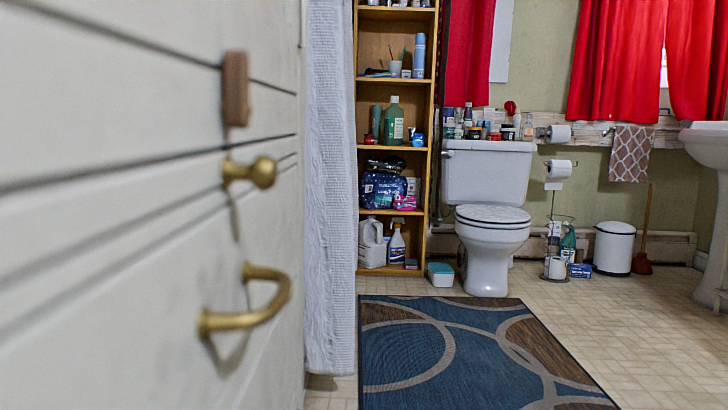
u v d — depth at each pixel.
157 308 0.232
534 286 2.535
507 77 2.836
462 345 1.814
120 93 0.193
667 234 2.959
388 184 2.640
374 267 2.622
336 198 1.330
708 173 2.877
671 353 1.827
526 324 2.023
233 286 0.365
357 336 1.885
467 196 2.637
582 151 2.927
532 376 1.607
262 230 0.460
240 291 0.386
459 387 1.526
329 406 1.421
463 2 2.694
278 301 0.325
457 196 2.643
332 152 1.314
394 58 2.688
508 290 2.461
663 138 2.811
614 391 1.552
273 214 0.511
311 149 1.312
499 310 2.166
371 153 2.781
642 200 2.977
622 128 2.721
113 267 0.192
